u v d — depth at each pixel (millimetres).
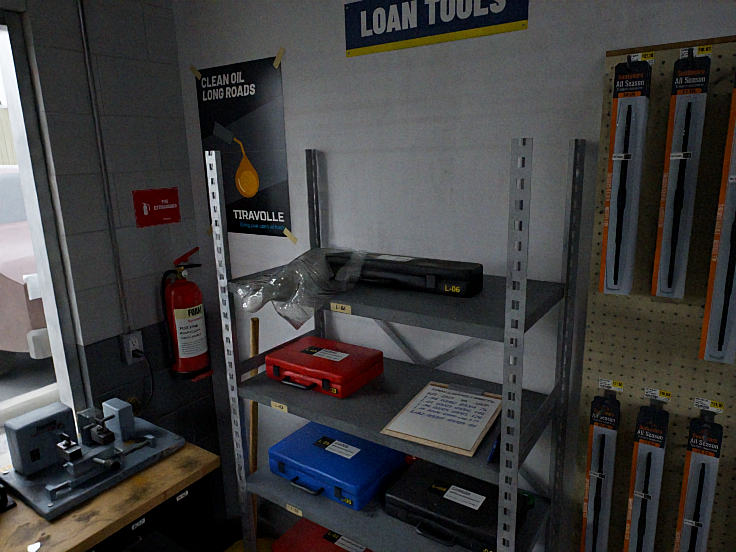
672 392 1245
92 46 1754
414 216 1575
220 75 1911
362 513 1445
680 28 1110
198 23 1923
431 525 1350
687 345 1206
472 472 1122
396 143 1557
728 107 1092
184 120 2080
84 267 1812
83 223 1793
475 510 1341
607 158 1219
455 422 1280
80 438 1747
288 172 1825
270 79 1780
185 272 2011
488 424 1269
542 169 1333
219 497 2457
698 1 1084
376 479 1505
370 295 1273
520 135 1347
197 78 1984
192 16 1933
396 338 1681
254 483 1592
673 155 1066
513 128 1353
